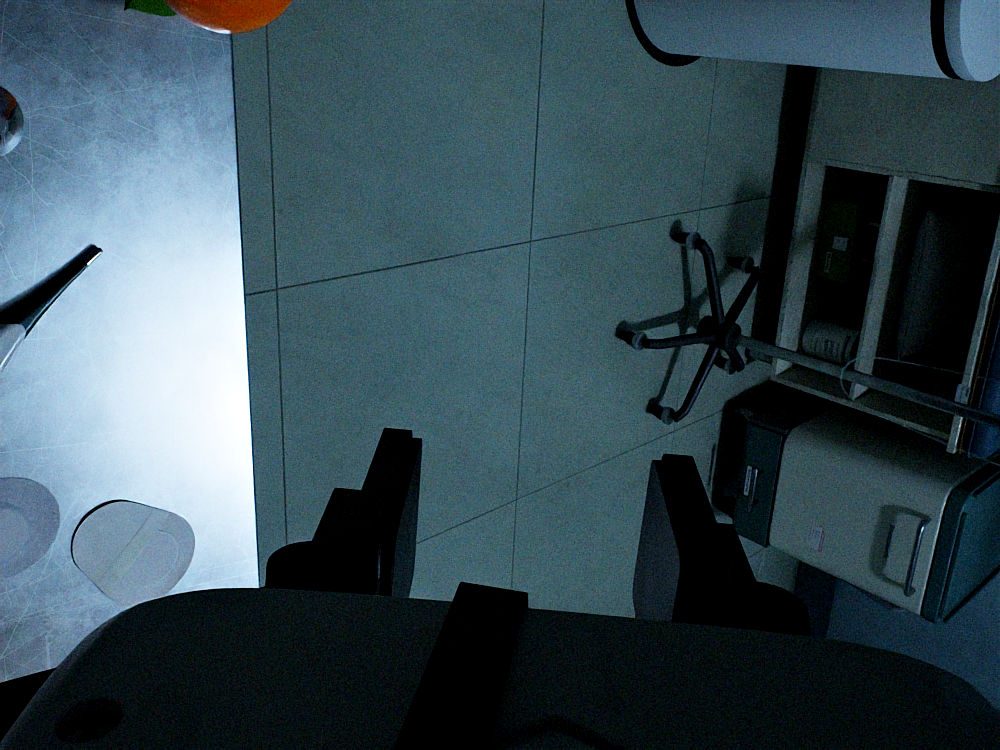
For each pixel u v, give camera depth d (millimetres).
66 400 507
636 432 2471
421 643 97
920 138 2232
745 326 2710
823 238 2614
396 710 87
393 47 1619
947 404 2008
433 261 1817
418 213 1759
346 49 1556
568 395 2227
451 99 1738
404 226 1744
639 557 181
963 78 1665
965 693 99
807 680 97
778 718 91
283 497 1725
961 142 2169
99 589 552
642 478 2554
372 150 1648
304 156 1558
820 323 2702
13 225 465
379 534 141
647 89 2115
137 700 87
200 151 521
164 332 536
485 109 1802
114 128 485
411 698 89
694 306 2496
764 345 2299
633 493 2544
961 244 2502
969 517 2320
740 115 2397
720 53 1965
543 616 103
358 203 1659
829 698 95
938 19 1562
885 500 2398
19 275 473
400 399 1858
